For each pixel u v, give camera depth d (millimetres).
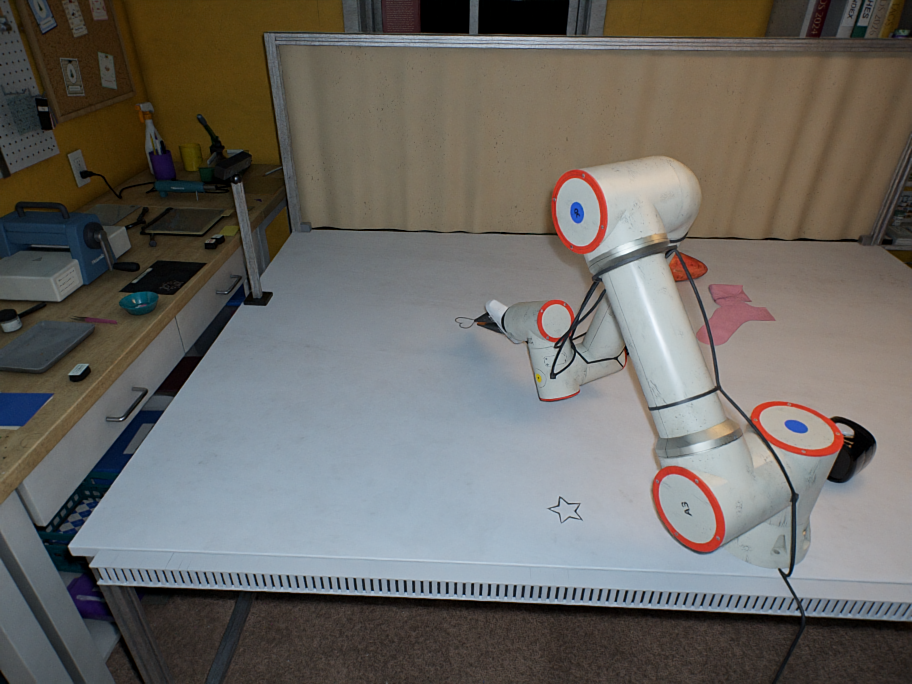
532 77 1763
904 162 1806
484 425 1179
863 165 1856
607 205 794
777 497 797
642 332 817
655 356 811
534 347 1143
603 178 805
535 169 1906
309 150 1911
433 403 1237
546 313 1110
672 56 1723
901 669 1682
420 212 1998
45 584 1185
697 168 1883
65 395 1225
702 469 782
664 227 871
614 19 2277
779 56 1712
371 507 1001
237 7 2341
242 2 2331
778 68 1729
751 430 866
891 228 2412
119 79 2324
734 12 2240
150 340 1459
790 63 1718
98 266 1665
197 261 1771
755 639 1750
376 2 2443
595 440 1145
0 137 1766
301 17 2344
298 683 1633
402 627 1770
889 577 896
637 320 820
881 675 1667
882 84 1734
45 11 1934
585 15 2342
